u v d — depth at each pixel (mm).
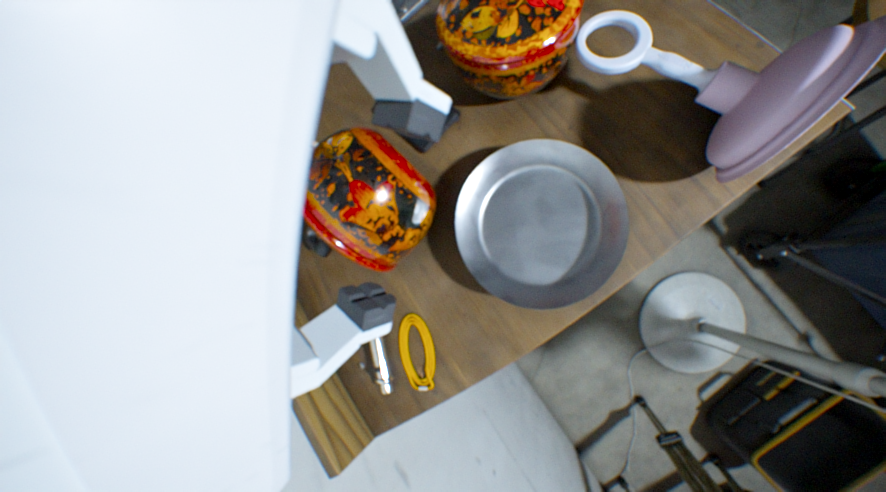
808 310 750
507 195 251
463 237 241
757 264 790
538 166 241
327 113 350
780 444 717
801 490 592
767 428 610
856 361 691
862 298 548
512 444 599
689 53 209
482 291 265
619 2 231
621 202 197
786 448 698
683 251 907
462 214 242
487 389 704
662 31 217
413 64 61
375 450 306
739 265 836
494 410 650
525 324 249
